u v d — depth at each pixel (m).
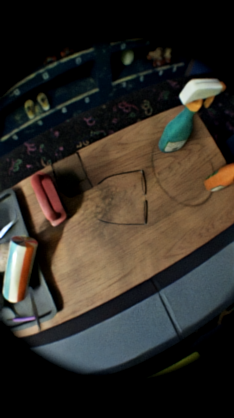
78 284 0.388
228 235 0.370
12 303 0.370
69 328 0.328
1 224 0.404
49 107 1.248
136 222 0.415
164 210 0.421
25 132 1.287
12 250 0.308
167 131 0.365
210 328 0.291
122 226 0.413
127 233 0.410
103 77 1.179
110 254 0.401
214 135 1.438
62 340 0.284
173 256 0.402
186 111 0.300
